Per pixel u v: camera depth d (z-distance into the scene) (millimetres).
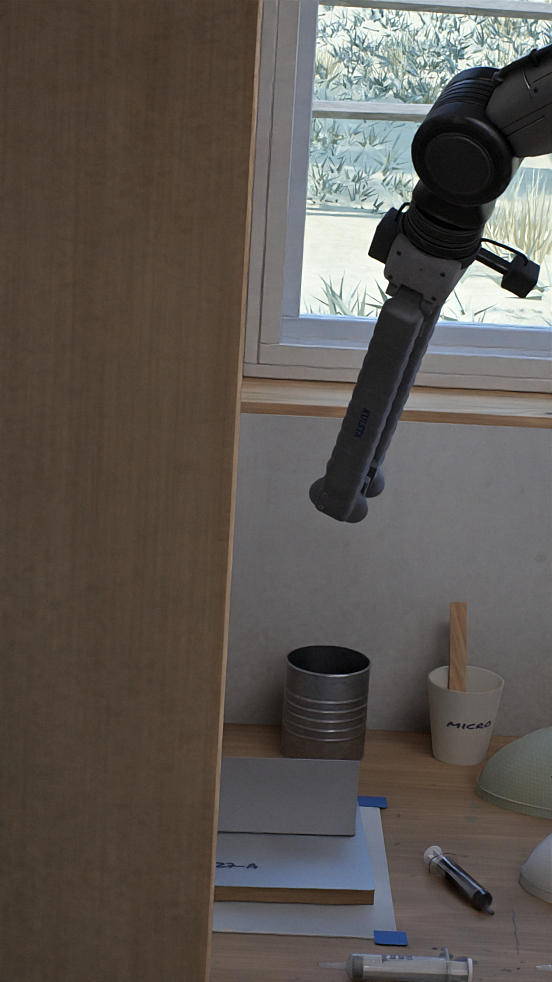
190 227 1037
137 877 1125
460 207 1876
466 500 2392
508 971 1957
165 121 1023
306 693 2324
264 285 2422
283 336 2477
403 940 1994
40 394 1057
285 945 1978
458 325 2485
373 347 1976
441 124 1818
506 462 2381
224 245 1039
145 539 1077
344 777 2124
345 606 2422
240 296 1046
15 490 1069
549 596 2423
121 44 1013
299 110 2414
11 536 1075
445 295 1931
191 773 1110
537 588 2420
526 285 1932
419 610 2425
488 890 2101
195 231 1037
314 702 2322
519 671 2446
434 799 2285
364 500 2141
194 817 1117
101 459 1066
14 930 1132
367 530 2399
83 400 1058
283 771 2119
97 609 1086
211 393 1058
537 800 2258
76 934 1133
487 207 1895
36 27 1011
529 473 2385
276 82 2363
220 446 1065
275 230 2406
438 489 2388
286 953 1965
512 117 1802
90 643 1091
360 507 2137
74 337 1050
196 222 1036
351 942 1990
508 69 1795
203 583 1084
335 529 2398
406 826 2222
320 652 2393
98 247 1038
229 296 1046
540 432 2373
